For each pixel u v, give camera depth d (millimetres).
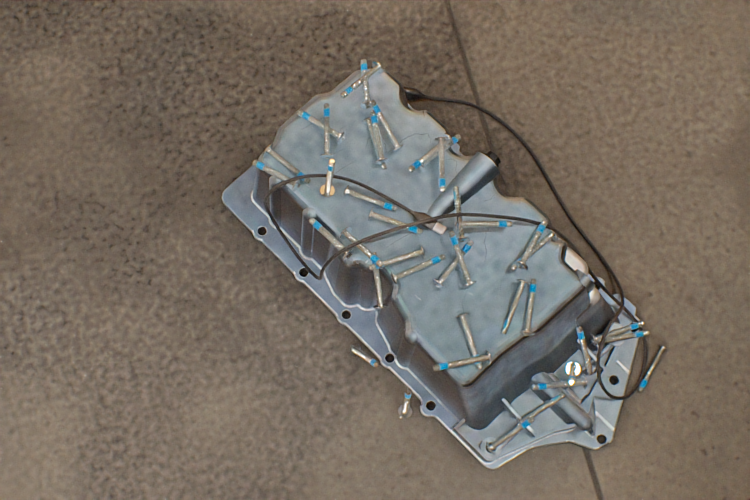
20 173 1114
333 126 997
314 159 988
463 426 1011
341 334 1064
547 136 1121
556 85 1137
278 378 1052
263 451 1032
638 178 1107
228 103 1134
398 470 1026
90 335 1066
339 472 1027
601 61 1144
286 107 1132
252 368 1055
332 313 1070
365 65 1009
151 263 1086
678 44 1149
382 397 1046
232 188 1095
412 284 955
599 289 1063
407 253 948
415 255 948
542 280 955
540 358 985
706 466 1025
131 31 1159
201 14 1164
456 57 1147
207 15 1163
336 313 1058
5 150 1121
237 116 1130
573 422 1000
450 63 1145
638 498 1017
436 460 1029
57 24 1162
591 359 1020
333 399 1046
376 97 1005
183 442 1036
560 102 1131
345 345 1061
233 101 1135
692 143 1117
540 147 1117
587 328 1006
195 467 1029
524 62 1144
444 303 949
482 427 1007
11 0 1170
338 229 970
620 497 1018
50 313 1072
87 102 1136
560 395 995
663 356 1055
